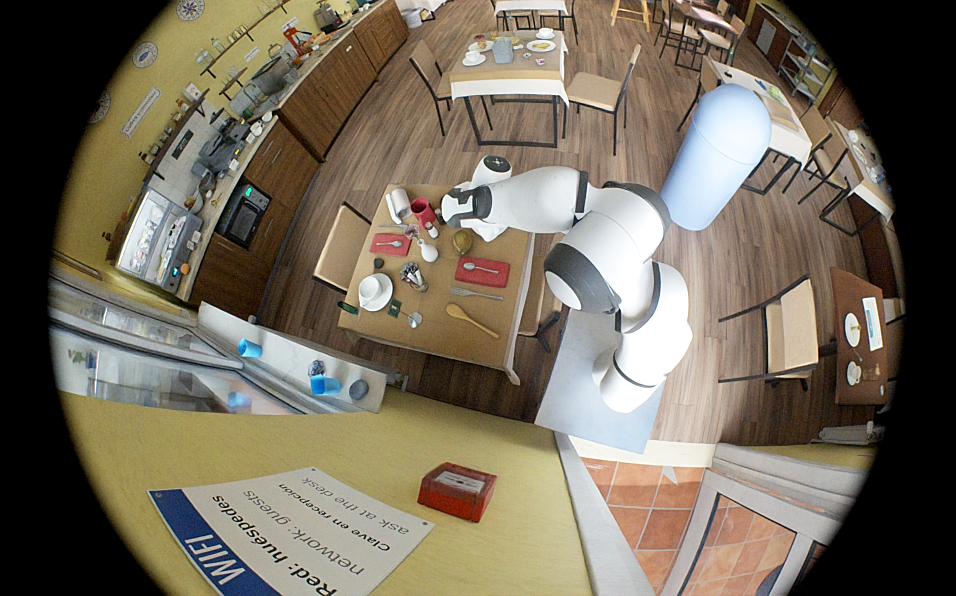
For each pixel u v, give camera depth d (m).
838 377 0.604
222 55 1.411
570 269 0.343
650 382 0.479
